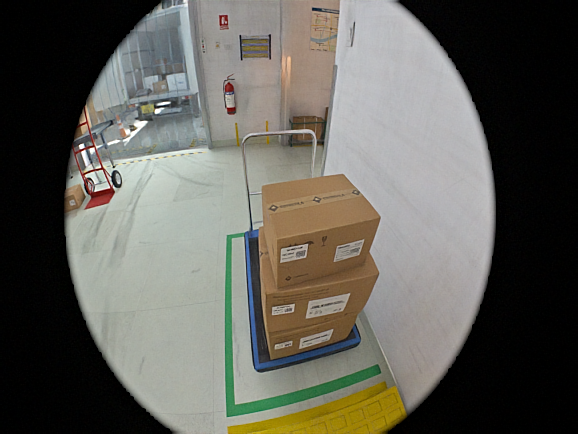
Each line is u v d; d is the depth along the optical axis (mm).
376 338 1056
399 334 867
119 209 2068
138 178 2575
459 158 525
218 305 1311
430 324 679
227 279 1461
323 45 2784
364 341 1138
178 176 2593
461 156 516
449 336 582
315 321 766
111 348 1029
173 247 1682
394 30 684
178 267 1530
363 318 1191
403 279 831
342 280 637
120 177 2421
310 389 964
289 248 517
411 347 784
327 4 2470
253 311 1093
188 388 944
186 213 2024
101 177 2637
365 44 889
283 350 857
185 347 1102
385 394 816
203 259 1595
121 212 2029
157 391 909
